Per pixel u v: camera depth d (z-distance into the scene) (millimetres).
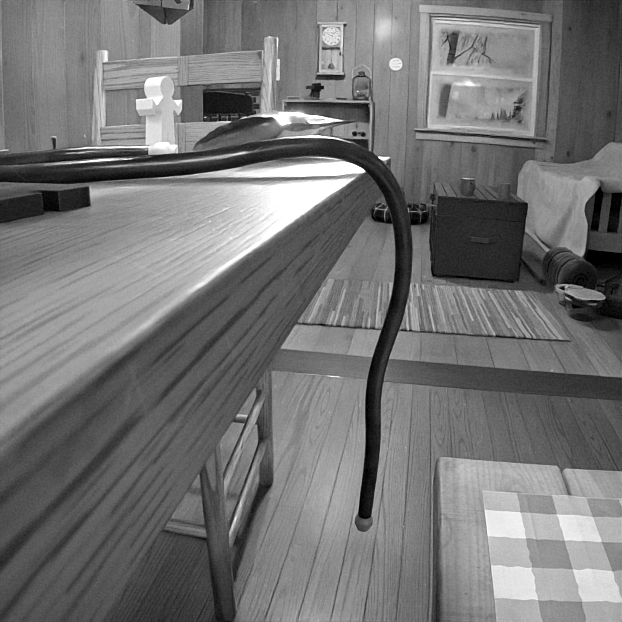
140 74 1021
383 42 4717
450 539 454
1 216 190
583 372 1829
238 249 143
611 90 4441
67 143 1700
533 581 398
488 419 1523
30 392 64
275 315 171
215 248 144
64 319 90
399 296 491
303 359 1908
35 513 58
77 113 1655
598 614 357
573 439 1409
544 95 4581
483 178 4982
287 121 537
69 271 121
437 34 4691
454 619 367
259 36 4897
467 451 1366
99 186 315
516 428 1473
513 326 2255
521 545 441
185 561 978
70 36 1565
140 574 934
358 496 1192
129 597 877
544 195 4085
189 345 104
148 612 849
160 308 96
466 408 1586
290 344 2038
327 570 972
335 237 286
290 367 1842
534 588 391
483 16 4454
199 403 111
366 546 1036
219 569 798
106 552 75
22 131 1713
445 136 4902
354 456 1345
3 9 1565
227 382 129
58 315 91
